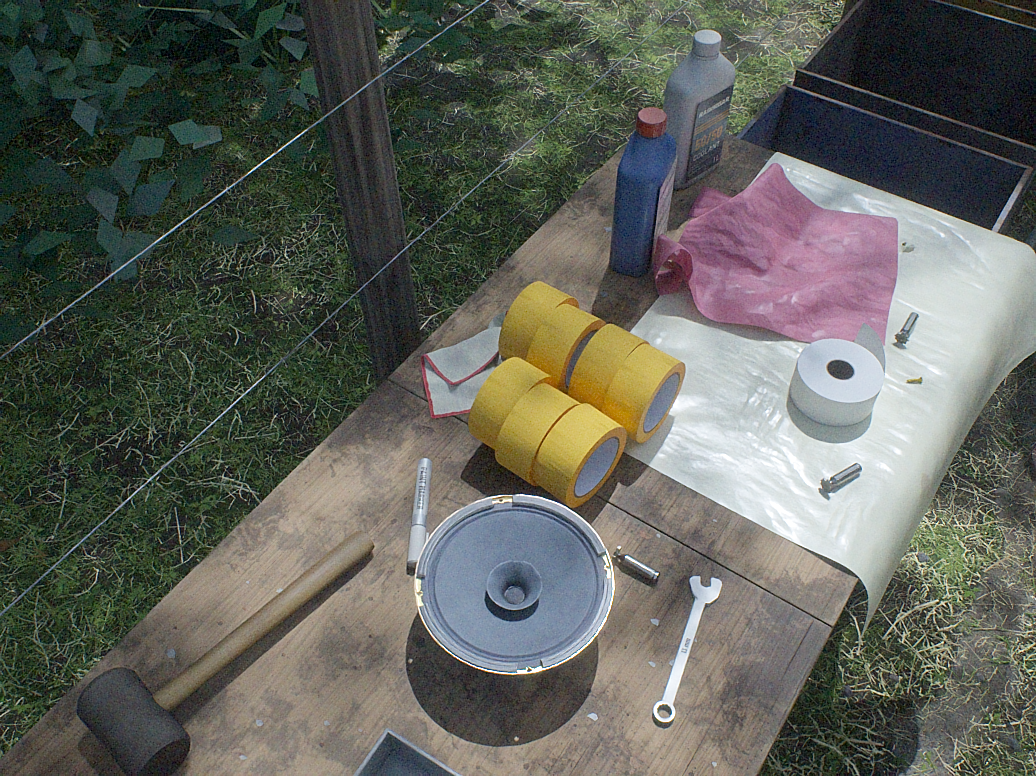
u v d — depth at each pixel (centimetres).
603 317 132.3
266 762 94.0
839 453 117.1
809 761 176.9
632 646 101.4
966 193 203.4
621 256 134.6
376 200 128.9
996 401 230.9
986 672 187.5
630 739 95.1
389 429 120.2
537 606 99.1
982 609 196.1
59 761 94.2
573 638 94.0
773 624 102.9
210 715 97.0
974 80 241.5
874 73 255.5
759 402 122.3
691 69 136.0
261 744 95.1
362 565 107.9
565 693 98.2
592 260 139.7
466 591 99.0
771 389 123.7
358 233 133.4
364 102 117.4
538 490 114.1
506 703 97.6
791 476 115.0
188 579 106.9
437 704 97.6
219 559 108.5
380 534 110.4
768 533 110.1
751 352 127.8
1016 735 179.6
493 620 97.4
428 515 112.0
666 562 107.8
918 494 115.4
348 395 233.3
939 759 176.9
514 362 113.1
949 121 203.1
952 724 181.0
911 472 115.1
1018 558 203.6
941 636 192.4
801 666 99.8
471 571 100.6
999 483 215.8
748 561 107.8
